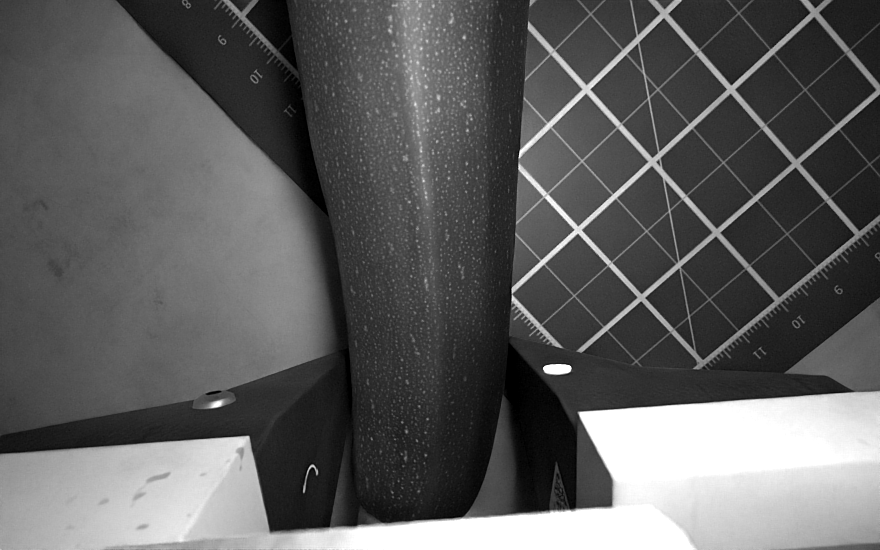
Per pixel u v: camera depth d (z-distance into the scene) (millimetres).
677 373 67
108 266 130
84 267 130
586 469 50
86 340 134
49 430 60
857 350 121
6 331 135
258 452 54
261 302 129
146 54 121
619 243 118
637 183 115
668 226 117
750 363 120
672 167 114
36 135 126
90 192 127
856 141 111
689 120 113
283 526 60
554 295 121
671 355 121
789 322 118
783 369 120
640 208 116
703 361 121
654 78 112
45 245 130
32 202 129
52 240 130
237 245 127
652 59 111
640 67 111
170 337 132
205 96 122
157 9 116
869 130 111
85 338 134
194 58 117
